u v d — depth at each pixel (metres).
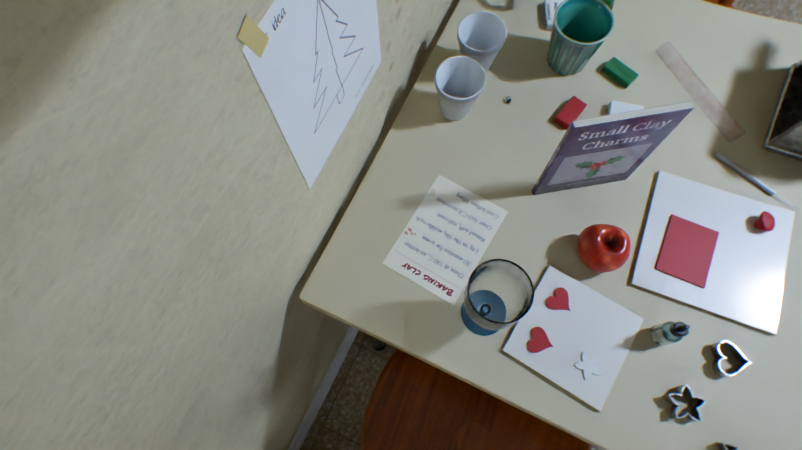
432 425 1.001
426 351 0.746
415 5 0.780
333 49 0.566
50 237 0.310
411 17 0.785
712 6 0.954
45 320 0.336
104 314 0.388
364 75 0.691
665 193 0.822
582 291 0.768
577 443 0.984
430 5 0.855
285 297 0.771
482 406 1.013
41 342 0.341
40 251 0.308
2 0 0.237
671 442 0.705
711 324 0.759
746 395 0.726
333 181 0.754
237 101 0.433
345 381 1.454
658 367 0.738
